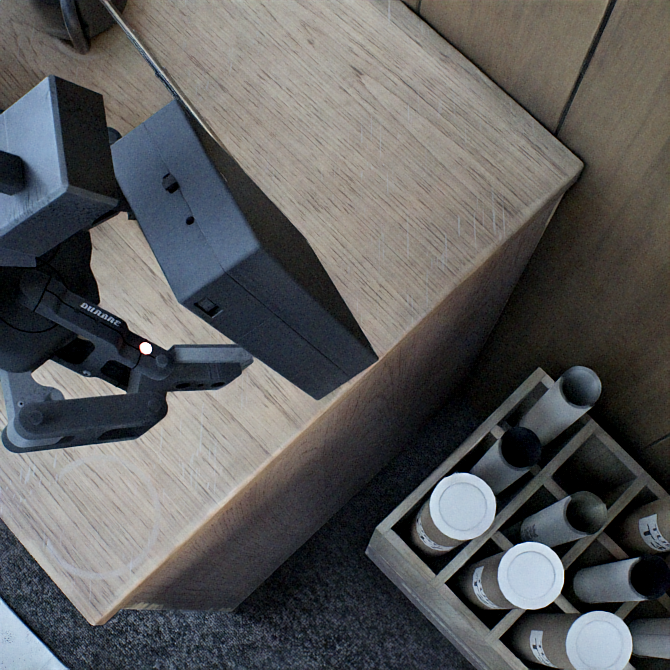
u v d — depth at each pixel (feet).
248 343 1.299
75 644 4.845
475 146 2.519
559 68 2.302
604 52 2.117
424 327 2.605
